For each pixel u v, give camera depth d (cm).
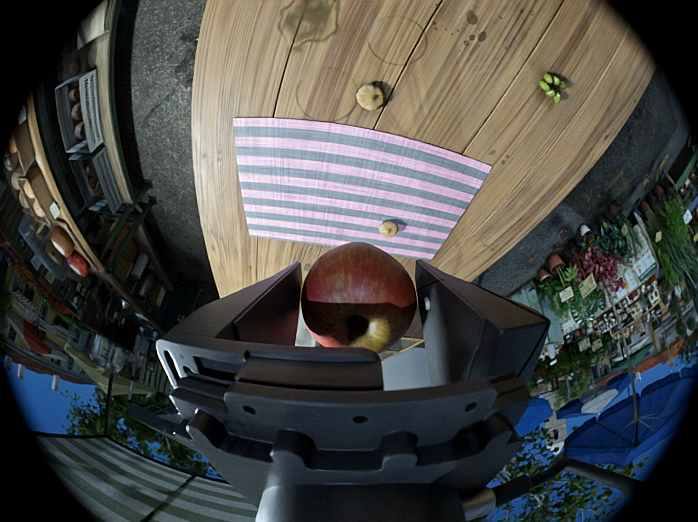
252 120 30.7
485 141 32.4
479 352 5.9
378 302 9.8
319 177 40.7
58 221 44.5
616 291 123.4
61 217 45.2
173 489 75.8
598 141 24.2
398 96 28.2
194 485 101.4
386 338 10.6
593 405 160.9
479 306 6.4
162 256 206.5
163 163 116.8
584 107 20.2
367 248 11.3
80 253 66.1
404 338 74.9
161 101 80.4
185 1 33.8
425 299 10.4
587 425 127.4
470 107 27.9
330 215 48.4
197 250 197.6
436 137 33.3
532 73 19.8
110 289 111.3
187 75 72.9
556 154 30.7
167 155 112.4
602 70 11.6
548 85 19.0
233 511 81.4
